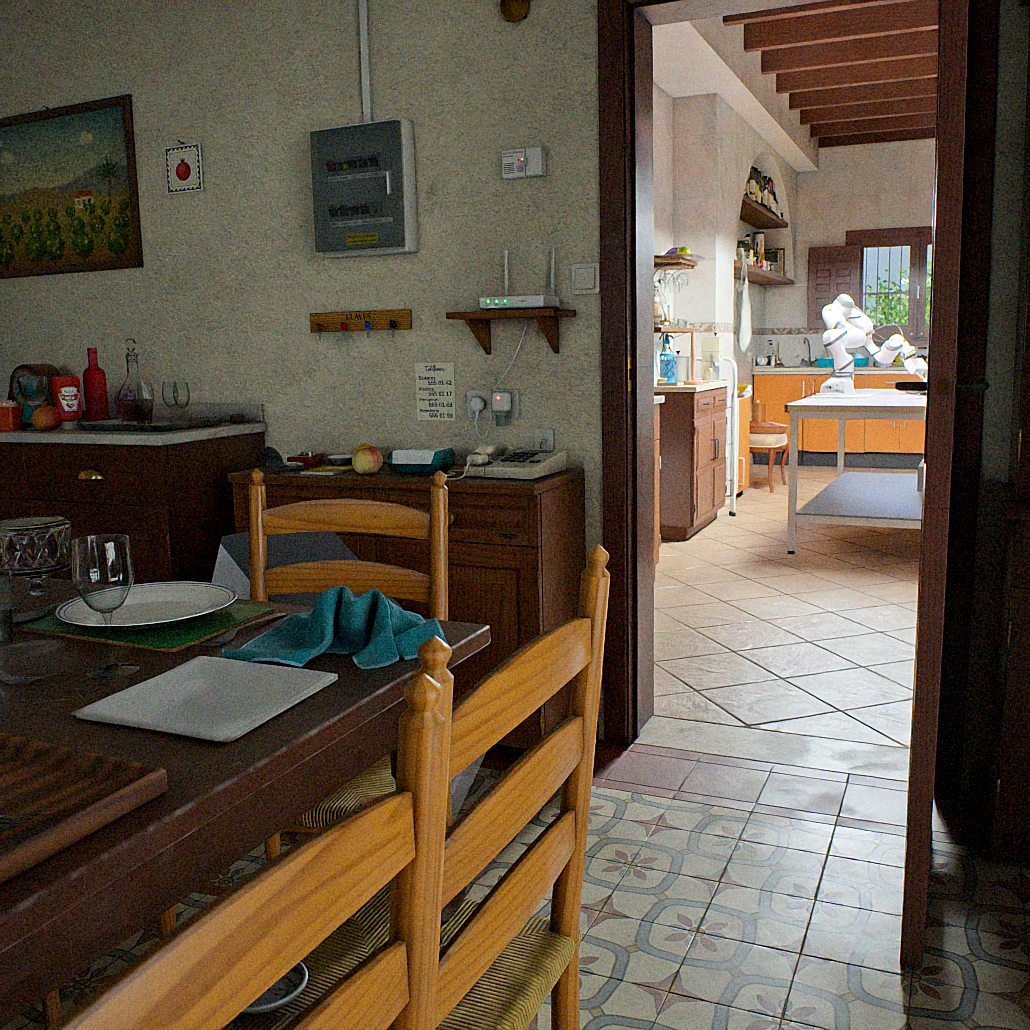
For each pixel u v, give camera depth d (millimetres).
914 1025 1635
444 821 792
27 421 3189
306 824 1540
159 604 1477
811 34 5877
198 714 1034
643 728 2971
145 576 2913
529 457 2639
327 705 1069
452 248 2838
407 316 2917
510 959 1136
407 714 676
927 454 1634
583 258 2684
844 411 5112
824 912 1978
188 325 3275
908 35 6173
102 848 763
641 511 2858
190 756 939
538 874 1020
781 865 2165
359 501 1865
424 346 2926
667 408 5704
